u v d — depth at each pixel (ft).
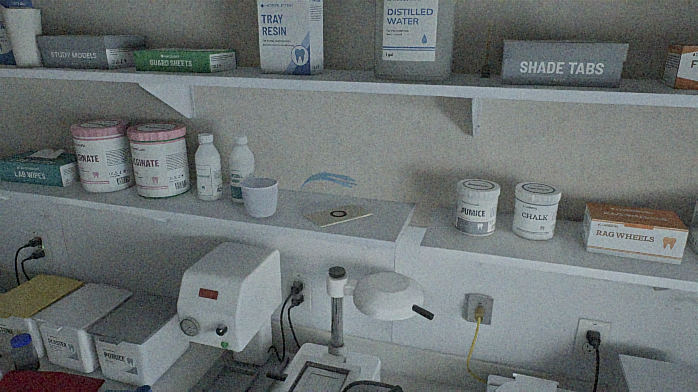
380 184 4.012
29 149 5.093
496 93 2.769
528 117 3.499
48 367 4.601
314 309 4.588
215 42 4.061
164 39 4.198
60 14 4.443
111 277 5.285
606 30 3.184
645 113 3.266
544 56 2.780
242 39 3.979
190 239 4.779
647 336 3.709
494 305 4.014
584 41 2.886
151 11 4.152
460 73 3.533
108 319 4.447
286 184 4.283
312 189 4.220
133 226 4.954
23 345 4.399
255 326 3.997
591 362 3.913
